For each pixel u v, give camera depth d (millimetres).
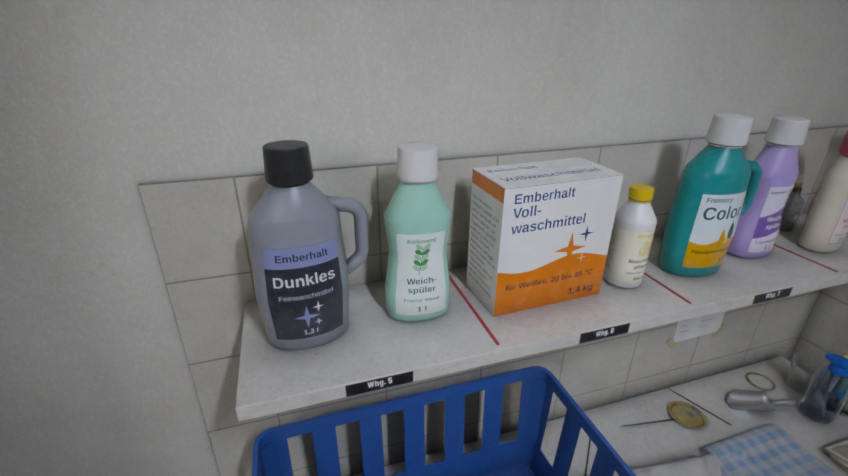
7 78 485
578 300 681
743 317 1108
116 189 563
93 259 589
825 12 798
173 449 752
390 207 572
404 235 569
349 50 580
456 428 821
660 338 1038
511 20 630
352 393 527
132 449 727
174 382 701
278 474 727
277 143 498
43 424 662
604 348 989
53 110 510
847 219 796
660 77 746
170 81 533
